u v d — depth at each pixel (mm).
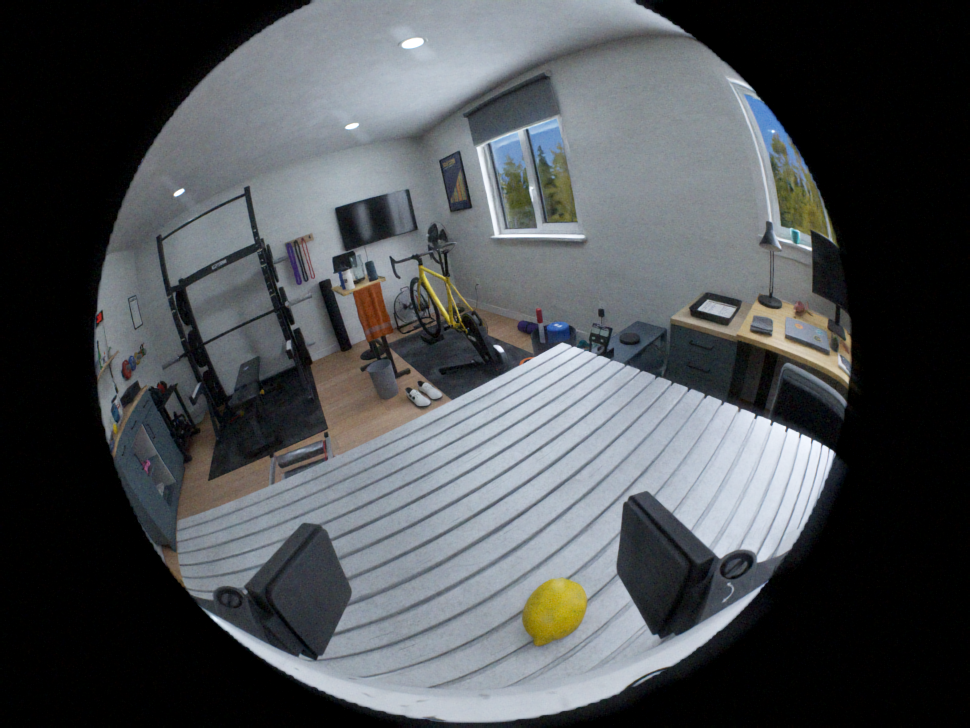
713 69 724
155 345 2488
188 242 2520
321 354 3820
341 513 529
